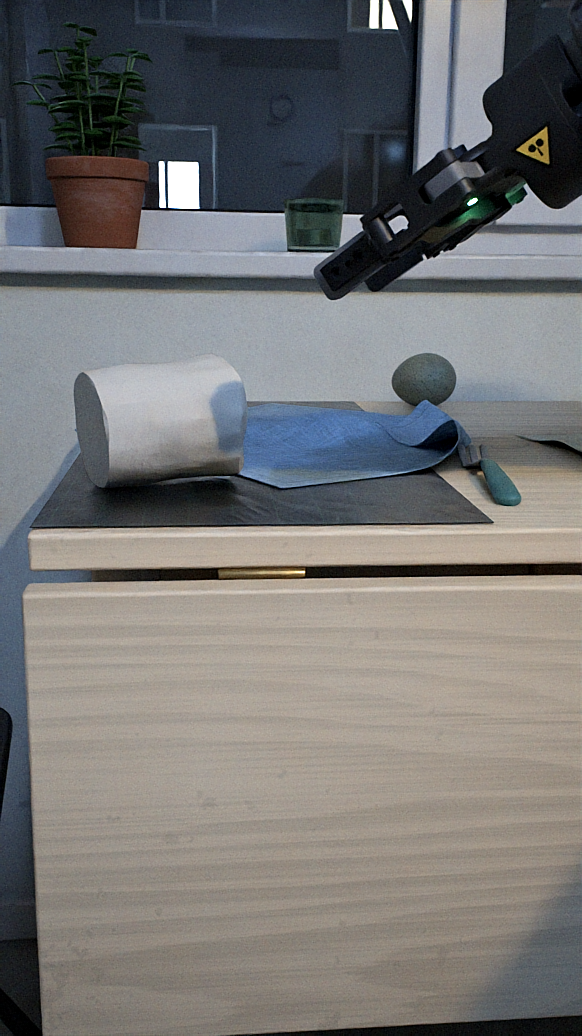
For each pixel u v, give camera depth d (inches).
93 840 22.85
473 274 47.50
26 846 53.47
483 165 20.74
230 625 21.97
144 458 25.66
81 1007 23.81
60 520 23.19
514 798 23.59
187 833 23.03
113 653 21.87
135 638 21.84
